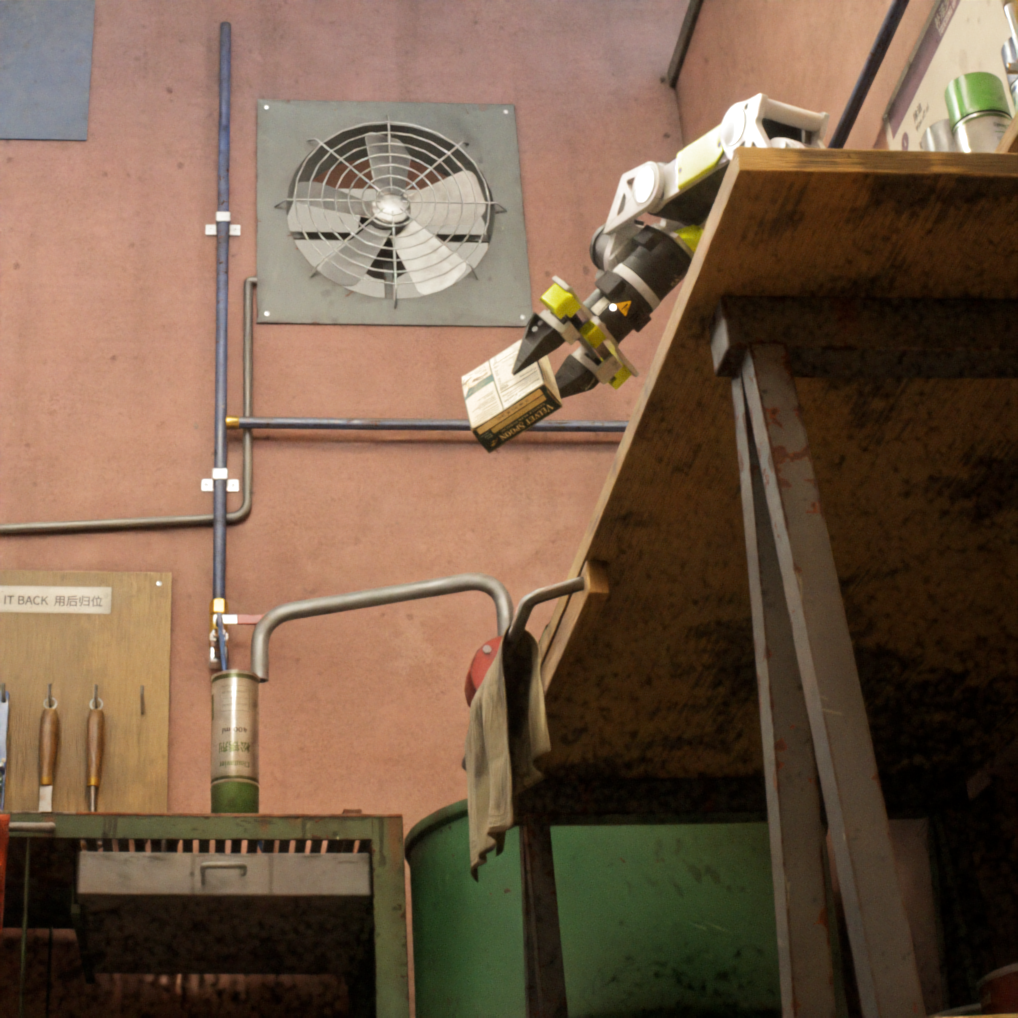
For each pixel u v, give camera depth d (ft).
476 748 5.916
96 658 10.142
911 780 7.057
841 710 3.603
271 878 8.009
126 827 8.081
